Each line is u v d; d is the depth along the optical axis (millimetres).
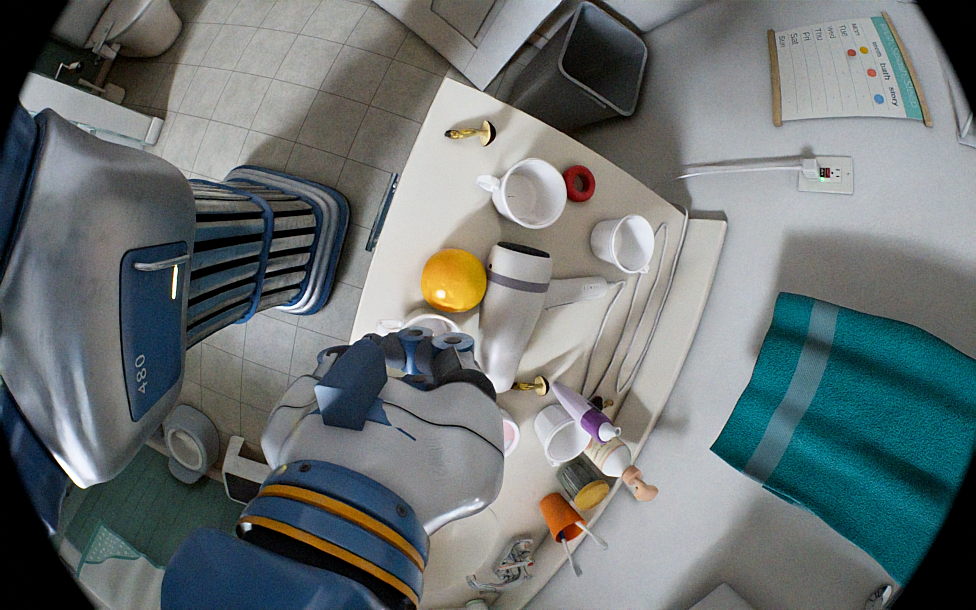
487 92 1196
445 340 167
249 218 533
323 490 65
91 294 102
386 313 426
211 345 1015
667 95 720
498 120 421
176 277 241
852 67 191
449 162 413
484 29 819
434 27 934
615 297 536
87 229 90
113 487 440
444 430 105
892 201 174
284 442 91
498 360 417
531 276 383
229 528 805
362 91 1044
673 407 507
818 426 203
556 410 514
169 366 239
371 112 1075
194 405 1008
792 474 212
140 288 173
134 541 331
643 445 528
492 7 703
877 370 149
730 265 477
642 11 759
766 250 409
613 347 562
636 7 752
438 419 108
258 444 1147
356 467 79
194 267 330
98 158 92
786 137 376
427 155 402
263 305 667
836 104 253
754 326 404
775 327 308
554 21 1002
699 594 269
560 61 725
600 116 898
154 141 729
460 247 441
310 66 946
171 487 753
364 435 89
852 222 252
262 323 1087
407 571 59
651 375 558
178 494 754
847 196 260
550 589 550
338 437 87
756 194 441
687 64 650
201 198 365
